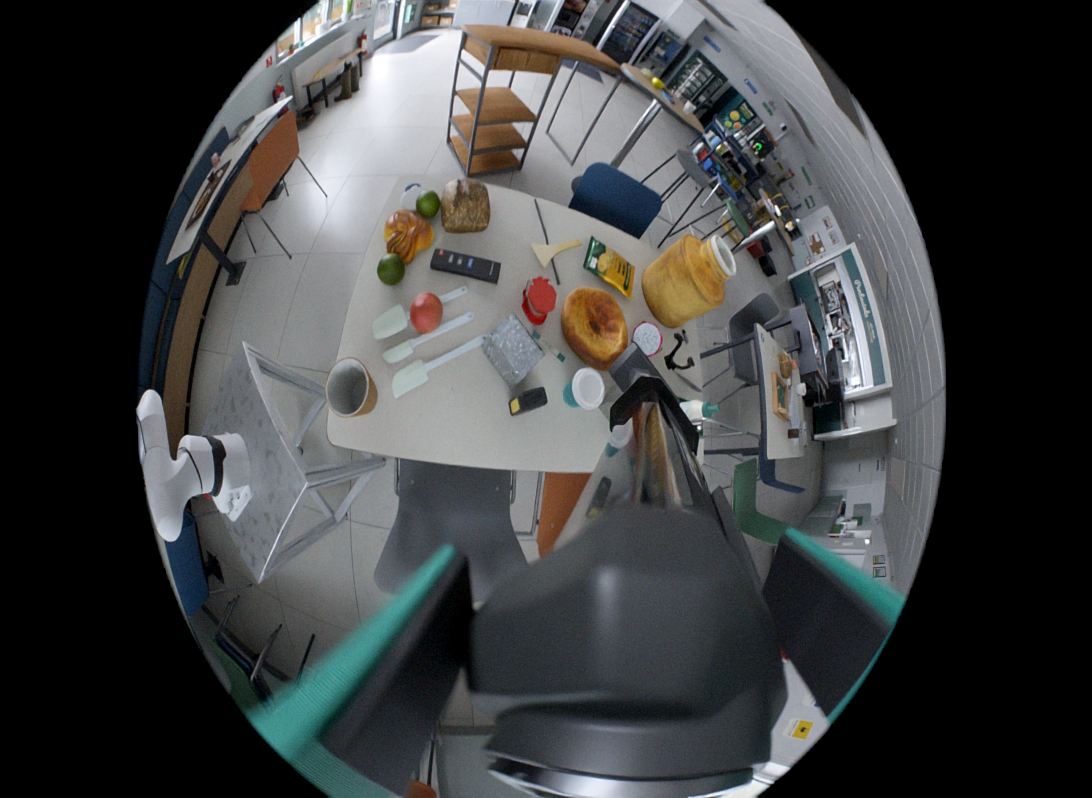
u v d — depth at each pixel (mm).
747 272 2850
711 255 568
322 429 995
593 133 2065
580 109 2119
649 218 976
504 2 1389
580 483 955
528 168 1655
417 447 521
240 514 272
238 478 264
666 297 727
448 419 553
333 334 1069
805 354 1856
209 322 595
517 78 1906
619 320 695
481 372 593
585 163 1893
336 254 1102
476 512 808
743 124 2662
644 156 2332
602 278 725
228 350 716
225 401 289
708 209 2706
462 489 814
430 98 1462
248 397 334
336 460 1006
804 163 2633
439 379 558
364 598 927
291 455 379
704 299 630
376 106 1256
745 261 2910
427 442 530
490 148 1286
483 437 575
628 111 2581
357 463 750
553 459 623
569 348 680
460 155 1402
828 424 3257
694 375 851
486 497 835
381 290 531
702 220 2524
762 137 2598
